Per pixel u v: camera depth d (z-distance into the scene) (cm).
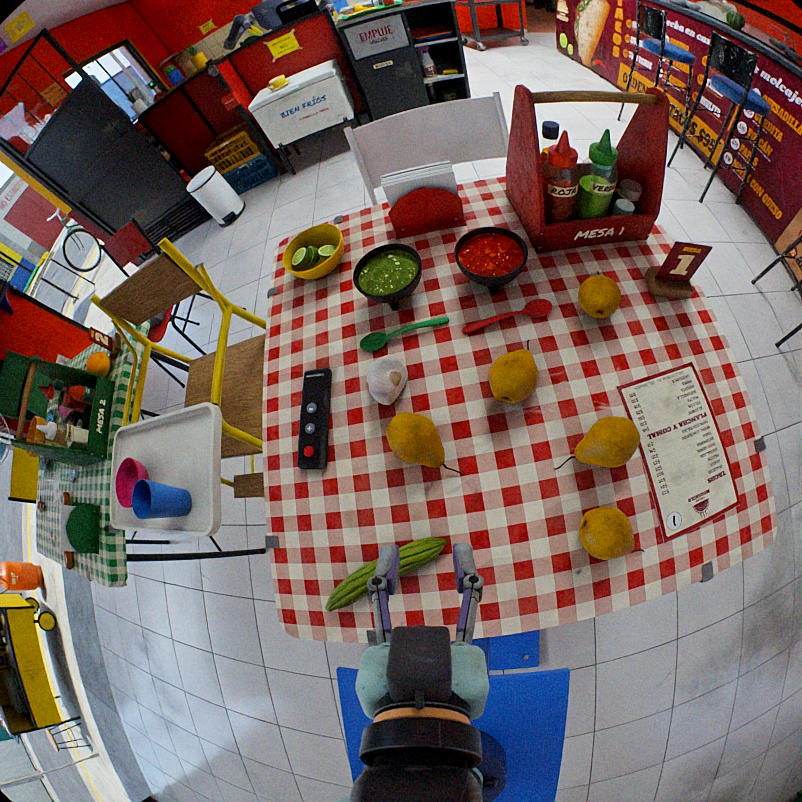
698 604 76.2
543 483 39.0
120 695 116.2
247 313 67.7
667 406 36.9
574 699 78.3
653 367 39.0
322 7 121.8
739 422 33.0
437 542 38.0
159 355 88.9
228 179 197.4
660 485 34.5
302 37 120.6
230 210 194.7
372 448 45.9
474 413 43.8
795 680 41.4
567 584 34.5
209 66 105.4
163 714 107.2
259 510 128.8
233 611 118.1
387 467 44.6
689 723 57.8
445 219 53.1
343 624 39.5
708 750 47.1
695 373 36.7
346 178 181.7
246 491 95.5
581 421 39.9
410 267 47.5
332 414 49.0
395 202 49.6
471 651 11.2
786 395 83.5
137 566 138.7
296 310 57.0
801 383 81.3
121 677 120.3
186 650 117.1
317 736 92.5
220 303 57.5
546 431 40.8
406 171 46.3
